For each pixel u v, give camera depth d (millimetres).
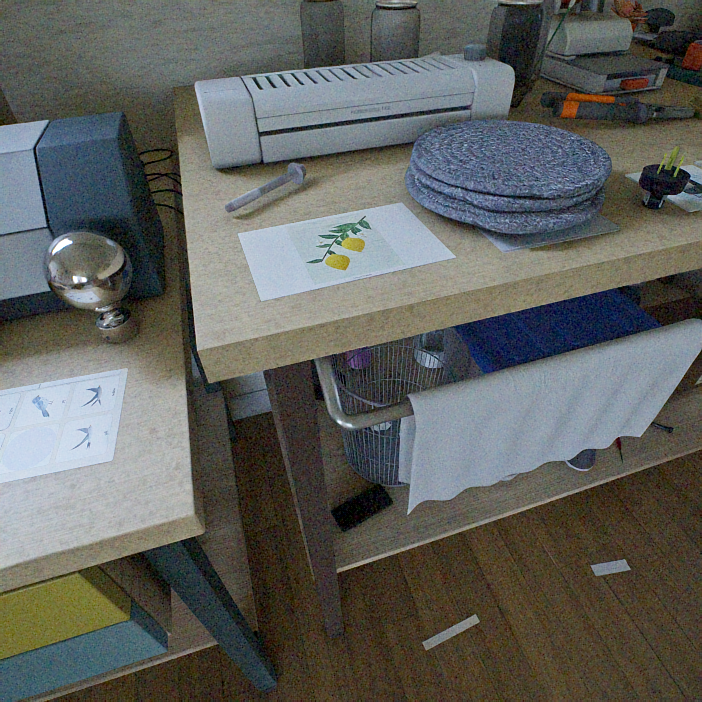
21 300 454
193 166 497
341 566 829
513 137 442
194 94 720
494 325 929
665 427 1018
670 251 354
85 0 663
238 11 727
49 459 342
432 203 378
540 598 973
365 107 478
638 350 368
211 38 740
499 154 411
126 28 699
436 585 999
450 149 422
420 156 411
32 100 722
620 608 953
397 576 1016
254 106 450
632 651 895
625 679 862
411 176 420
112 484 326
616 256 342
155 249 490
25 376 408
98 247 373
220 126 449
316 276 333
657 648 897
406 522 887
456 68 506
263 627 949
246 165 494
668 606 952
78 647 388
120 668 721
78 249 365
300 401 415
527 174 377
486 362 850
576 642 911
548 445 422
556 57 692
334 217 399
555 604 963
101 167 421
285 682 877
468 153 413
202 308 310
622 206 401
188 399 387
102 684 881
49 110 737
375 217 397
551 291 342
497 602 971
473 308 329
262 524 1114
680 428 1027
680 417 1050
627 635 916
